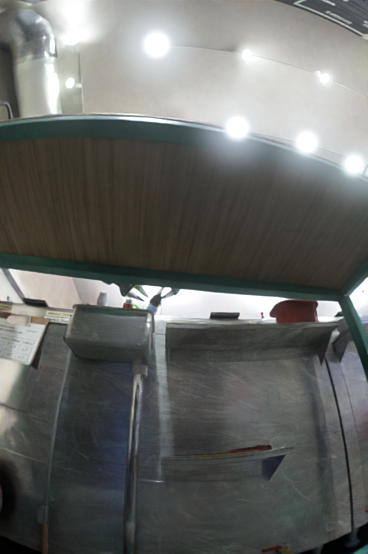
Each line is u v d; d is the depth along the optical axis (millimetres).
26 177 375
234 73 1914
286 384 588
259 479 400
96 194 416
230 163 370
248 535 288
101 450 439
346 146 2378
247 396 566
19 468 354
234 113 2275
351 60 1499
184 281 553
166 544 276
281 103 2117
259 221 459
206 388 581
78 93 2043
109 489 369
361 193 353
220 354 651
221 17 1421
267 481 394
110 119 286
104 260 547
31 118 292
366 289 4716
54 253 529
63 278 4023
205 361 634
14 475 336
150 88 2074
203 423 512
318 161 321
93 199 423
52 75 1607
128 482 357
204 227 474
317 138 2377
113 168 378
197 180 397
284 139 2454
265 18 1364
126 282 555
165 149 354
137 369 550
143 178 394
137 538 282
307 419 508
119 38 1600
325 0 811
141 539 281
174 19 1460
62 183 393
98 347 532
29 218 449
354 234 468
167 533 299
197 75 1959
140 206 438
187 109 2266
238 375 610
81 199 422
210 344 629
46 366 575
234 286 566
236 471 417
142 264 556
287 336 607
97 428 478
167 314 5353
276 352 659
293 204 424
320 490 352
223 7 1324
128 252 527
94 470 399
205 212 447
